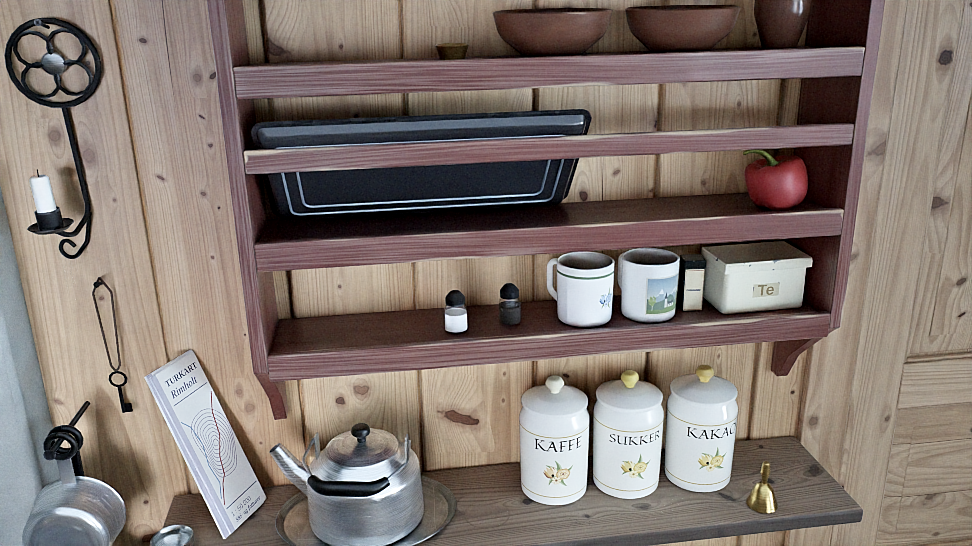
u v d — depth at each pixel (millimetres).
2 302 1070
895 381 1408
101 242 1128
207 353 1201
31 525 1068
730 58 1014
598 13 1007
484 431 1309
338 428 1271
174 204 1125
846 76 1044
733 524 1176
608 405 1197
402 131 990
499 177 1096
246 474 1217
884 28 1171
